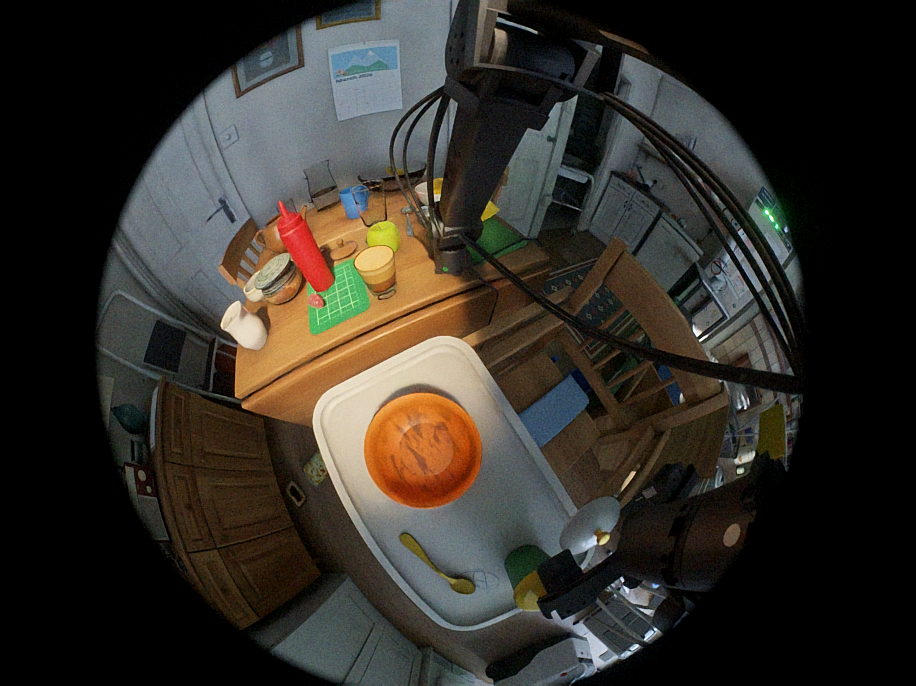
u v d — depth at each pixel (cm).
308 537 58.2
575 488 77.0
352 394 26.4
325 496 72.9
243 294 80.6
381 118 46.9
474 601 12.1
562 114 59.1
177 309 40.2
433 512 19.6
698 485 43.6
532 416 44.9
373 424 20.4
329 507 70.2
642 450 24.5
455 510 19.8
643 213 113.0
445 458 22.7
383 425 22.3
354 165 62.6
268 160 35.2
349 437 23.6
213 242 44.0
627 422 34.5
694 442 35.2
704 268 75.0
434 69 29.0
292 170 47.1
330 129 40.7
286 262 29.3
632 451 25.1
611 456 70.1
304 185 57.0
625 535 5.6
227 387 72.0
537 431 43.2
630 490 19.8
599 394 40.8
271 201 52.0
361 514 18.4
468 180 15.7
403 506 19.8
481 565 15.6
